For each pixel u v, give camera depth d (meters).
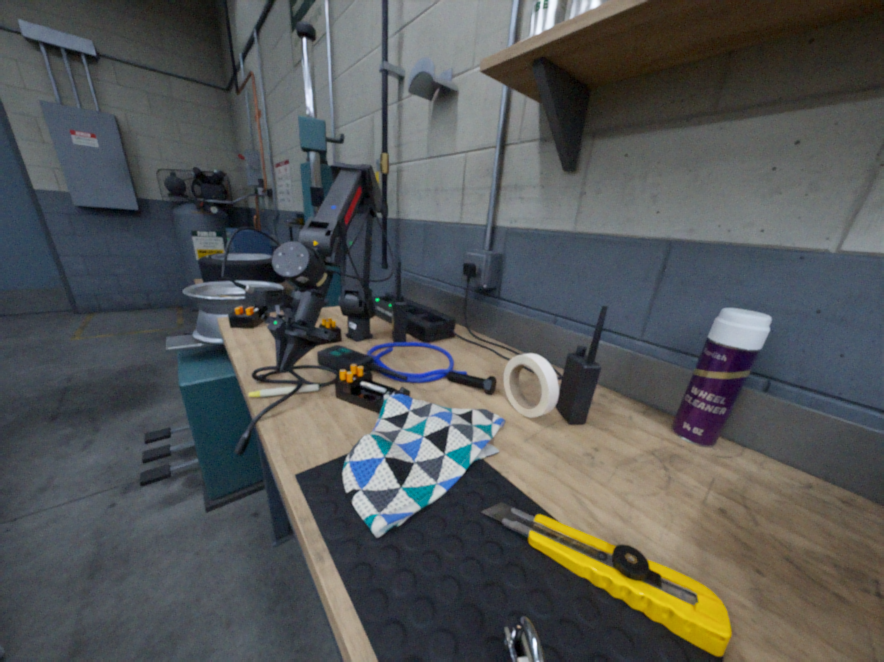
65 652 0.875
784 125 0.455
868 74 0.395
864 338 0.433
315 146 1.123
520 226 0.835
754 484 0.446
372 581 0.283
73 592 1.008
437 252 1.126
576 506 0.384
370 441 0.391
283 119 2.194
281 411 0.518
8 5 2.547
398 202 1.264
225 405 1.235
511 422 0.541
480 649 0.243
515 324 0.866
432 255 1.152
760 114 0.471
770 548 0.351
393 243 1.348
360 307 0.784
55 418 1.775
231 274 2.002
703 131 0.524
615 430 0.544
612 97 0.617
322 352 0.672
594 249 0.696
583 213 0.701
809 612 0.291
